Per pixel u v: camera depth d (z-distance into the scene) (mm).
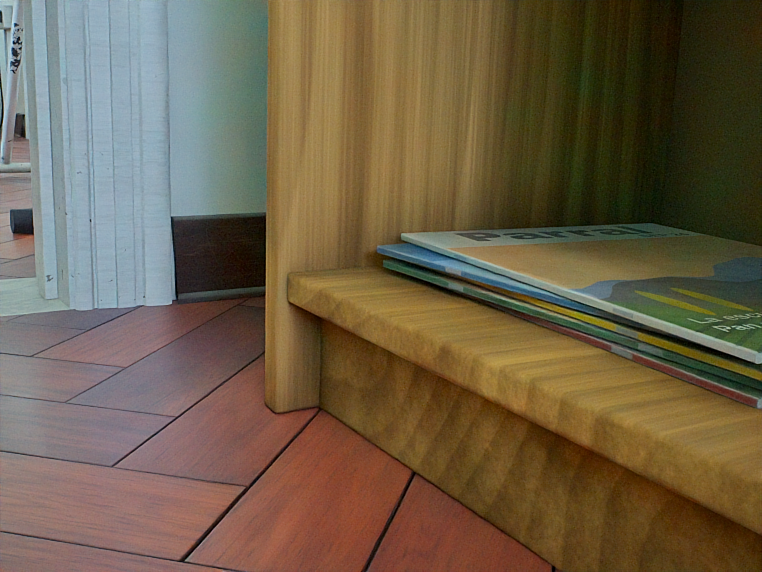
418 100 563
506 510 413
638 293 411
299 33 512
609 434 319
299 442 514
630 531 347
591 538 366
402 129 561
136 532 404
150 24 763
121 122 770
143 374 624
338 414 548
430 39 558
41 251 818
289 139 522
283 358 550
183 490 448
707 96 654
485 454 423
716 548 312
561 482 379
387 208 567
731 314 376
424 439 467
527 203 626
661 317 367
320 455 497
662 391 343
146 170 788
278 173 524
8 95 1705
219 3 806
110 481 455
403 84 554
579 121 636
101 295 796
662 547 333
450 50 567
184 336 721
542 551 393
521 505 403
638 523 343
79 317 767
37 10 769
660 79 669
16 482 450
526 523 401
